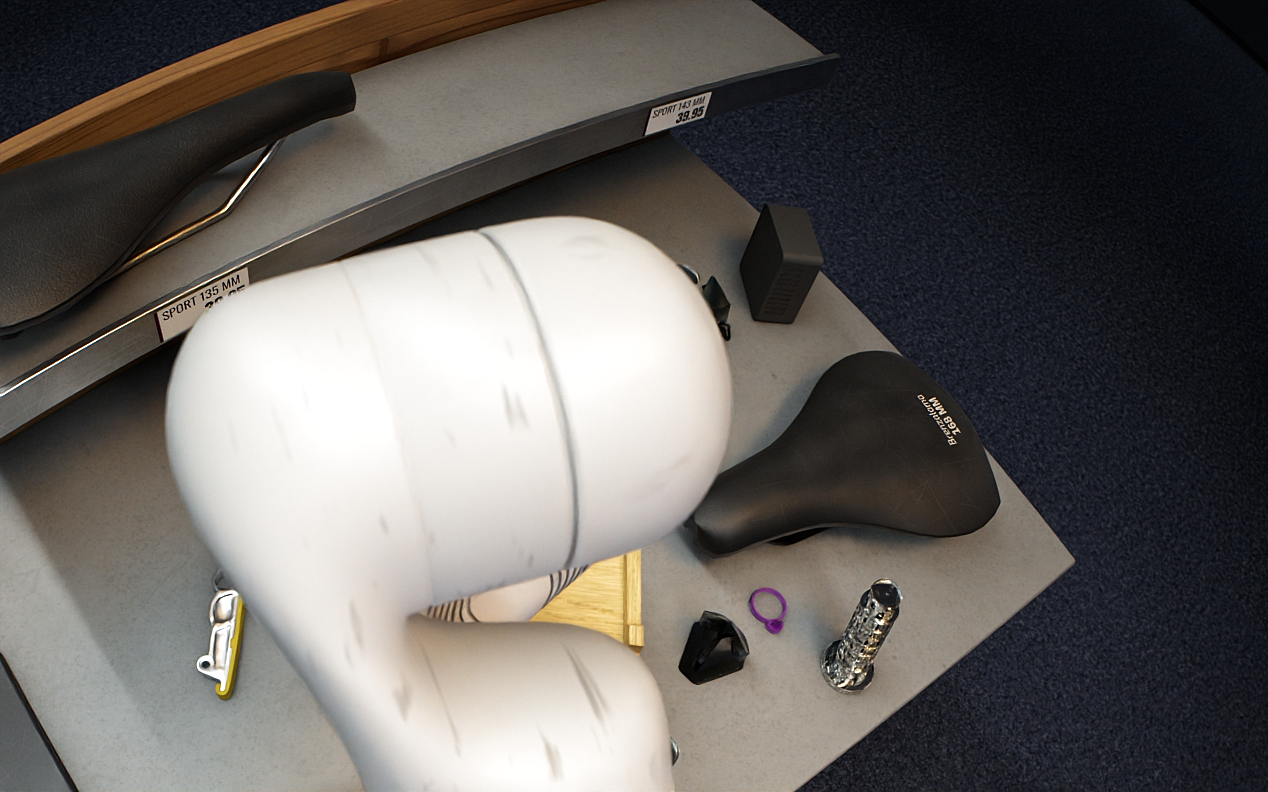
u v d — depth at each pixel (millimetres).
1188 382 1853
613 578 612
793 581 743
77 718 670
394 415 167
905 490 706
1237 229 2079
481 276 170
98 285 487
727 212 843
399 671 201
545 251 172
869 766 1526
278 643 196
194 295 531
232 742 675
